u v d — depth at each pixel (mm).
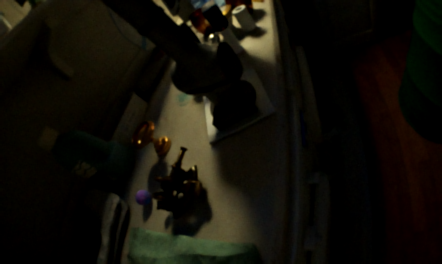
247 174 290
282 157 279
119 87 732
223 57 264
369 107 990
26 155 389
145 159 473
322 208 395
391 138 819
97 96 655
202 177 337
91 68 640
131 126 565
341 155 968
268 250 208
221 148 349
